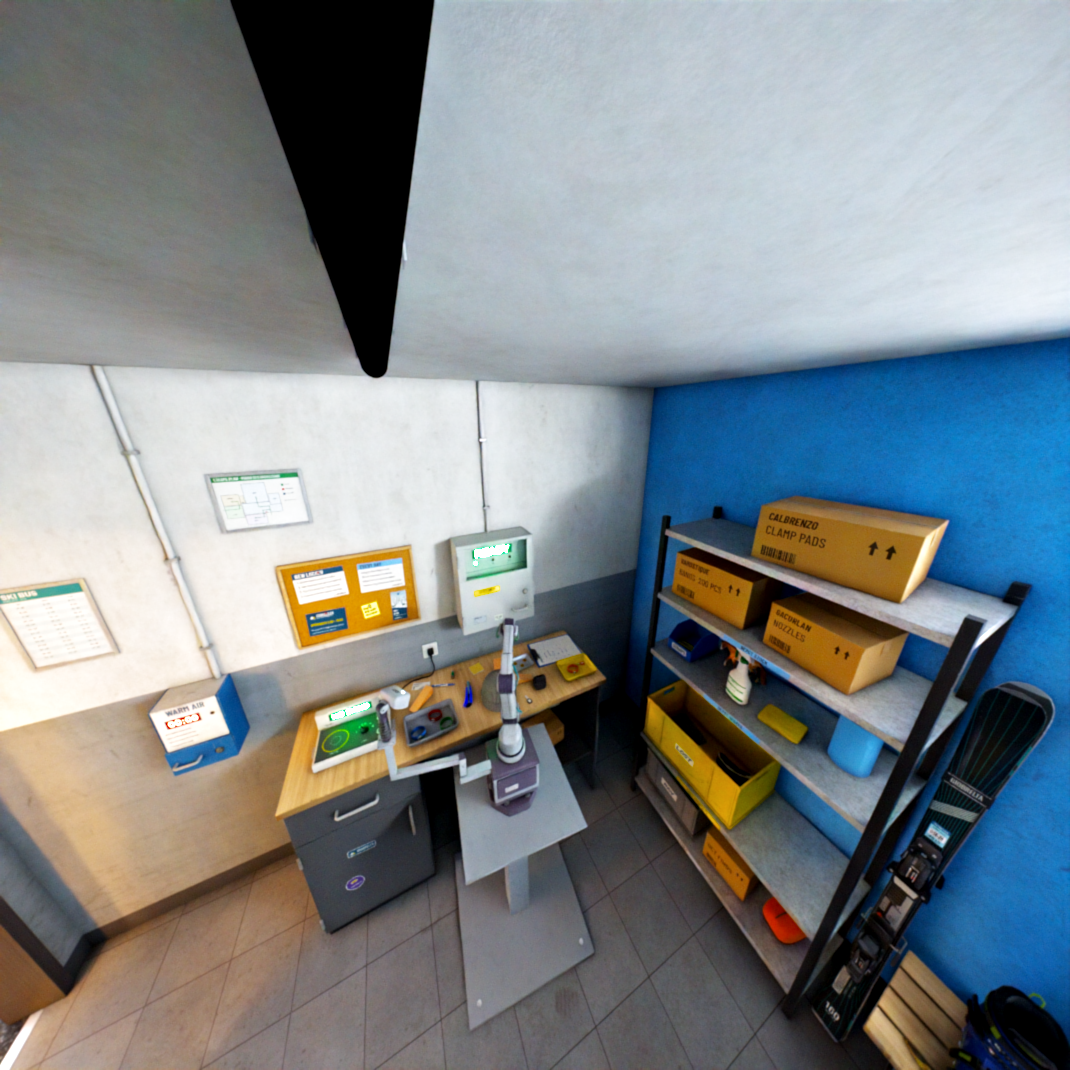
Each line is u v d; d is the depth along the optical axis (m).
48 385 1.047
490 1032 1.335
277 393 1.296
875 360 1.147
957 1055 0.975
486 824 1.301
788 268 0.428
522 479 1.865
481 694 1.718
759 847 1.470
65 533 1.153
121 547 1.225
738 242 0.363
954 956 1.178
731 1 0.152
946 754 1.128
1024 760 0.929
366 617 1.678
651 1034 1.327
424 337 0.762
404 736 1.555
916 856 1.071
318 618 1.578
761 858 1.434
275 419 1.316
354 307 0.372
